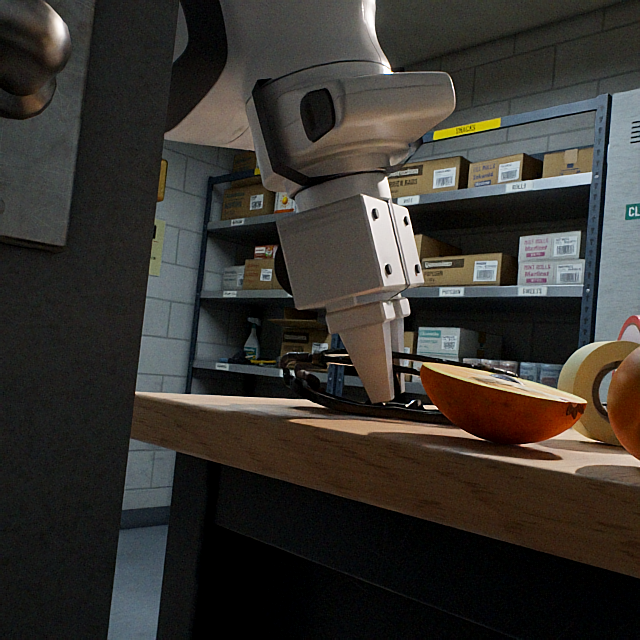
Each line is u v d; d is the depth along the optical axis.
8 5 0.194
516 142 2.998
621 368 0.253
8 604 0.256
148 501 3.600
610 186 2.172
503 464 0.237
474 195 2.576
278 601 0.390
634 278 2.090
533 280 2.430
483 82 3.152
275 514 0.349
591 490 0.215
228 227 3.634
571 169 2.425
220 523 0.378
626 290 2.102
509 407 0.275
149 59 0.289
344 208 0.353
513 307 2.738
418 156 3.370
